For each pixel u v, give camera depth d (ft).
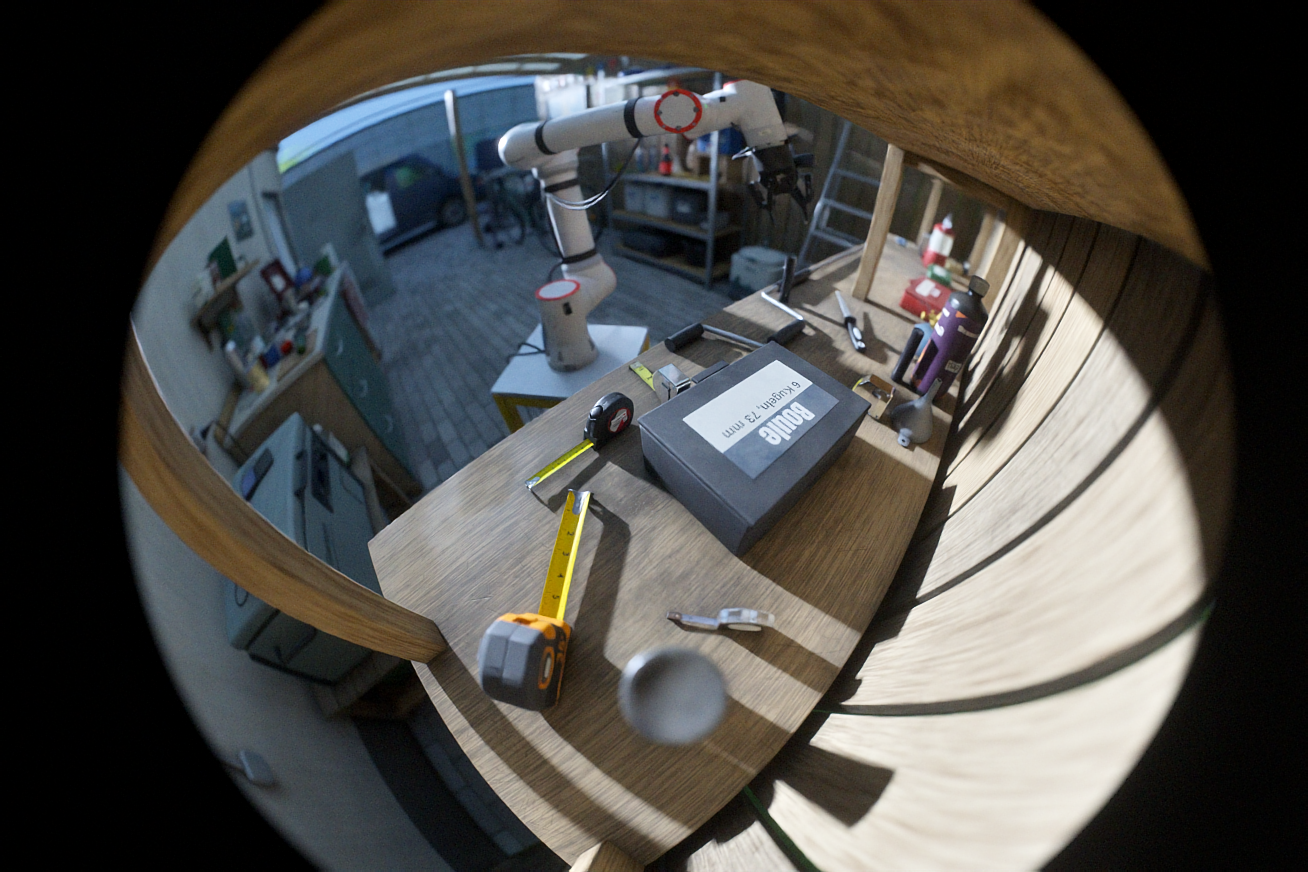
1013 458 0.765
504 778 0.644
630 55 0.396
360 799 0.740
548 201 2.245
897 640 0.844
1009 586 0.472
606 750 0.761
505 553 1.189
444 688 0.819
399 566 1.097
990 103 0.182
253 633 0.699
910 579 1.099
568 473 1.441
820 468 1.231
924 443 1.568
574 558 1.147
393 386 6.160
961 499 1.074
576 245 2.524
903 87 0.318
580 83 7.745
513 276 9.590
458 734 0.717
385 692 2.222
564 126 1.408
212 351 1.322
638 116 1.300
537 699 0.679
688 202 7.547
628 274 9.213
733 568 1.181
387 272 9.321
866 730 0.584
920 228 5.117
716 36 0.287
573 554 1.164
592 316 7.641
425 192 13.793
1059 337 0.656
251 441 1.830
